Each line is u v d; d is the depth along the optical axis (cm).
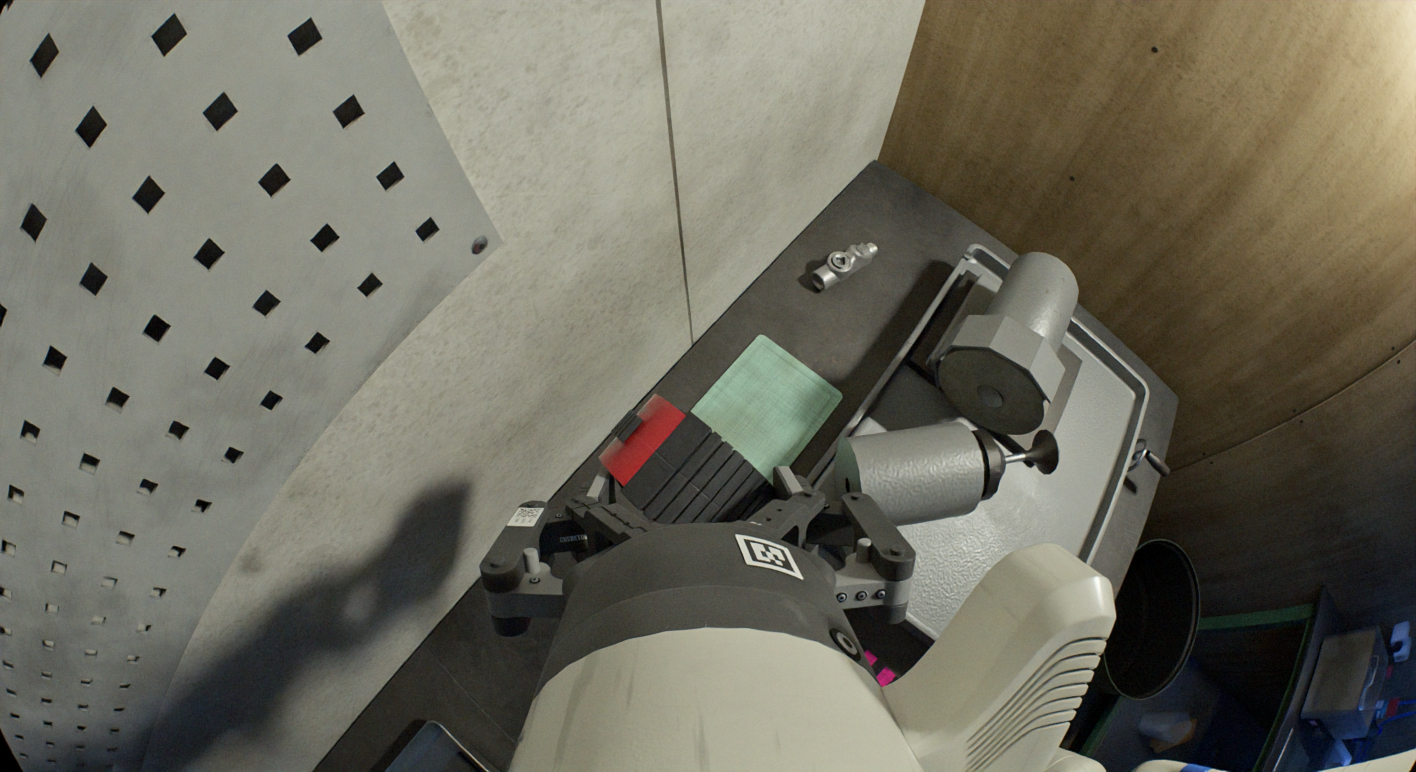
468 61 17.7
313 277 16.2
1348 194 19.2
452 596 50.4
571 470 58.2
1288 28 15.6
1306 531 45.3
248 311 14.0
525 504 18.5
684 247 46.9
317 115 12.3
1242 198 35.4
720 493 21.6
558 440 50.3
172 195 8.6
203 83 7.6
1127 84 40.0
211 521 15.7
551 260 32.3
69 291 5.6
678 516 21.2
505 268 29.0
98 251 6.4
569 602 10.7
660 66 27.9
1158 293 56.4
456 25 15.9
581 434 54.3
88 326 6.8
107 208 6.2
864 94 57.6
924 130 70.2
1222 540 69.8
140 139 6.4
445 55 16.6
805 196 64.7
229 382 14.4
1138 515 54.0
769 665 6.6
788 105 44.3
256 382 15.8
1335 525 37.1
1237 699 87.9
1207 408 59.1
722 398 61.8
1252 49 22.1
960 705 6.3
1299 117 21.3
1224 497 64.4
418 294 22.3
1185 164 40.3
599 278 38.6
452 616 51.0
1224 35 24.3
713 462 21.6
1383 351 20.7
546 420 45.6
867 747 5.2
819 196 69.5
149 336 10.7
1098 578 6.2
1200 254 46.1
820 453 59.3
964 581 48.5
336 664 35.1
